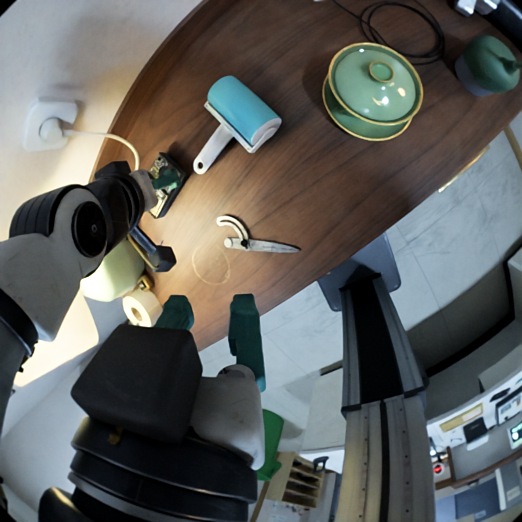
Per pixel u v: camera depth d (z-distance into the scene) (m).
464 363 1.017
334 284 1.004
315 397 1.305
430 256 1.013
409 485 0.163
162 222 0.367
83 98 0.176
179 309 0.132
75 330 0.213
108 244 0.136
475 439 0.390
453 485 0.341
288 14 0.168
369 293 0.834
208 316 0.419
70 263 0.086
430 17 0.095
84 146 0.257
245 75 0.231
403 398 0.354
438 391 1.043
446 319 1.097
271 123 0.220
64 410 1.103
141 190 0.183
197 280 0.391
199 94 0.258
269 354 1.655
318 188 0.270
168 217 0.359
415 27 0.119
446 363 1.156
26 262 0.054
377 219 0.261
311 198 0.278
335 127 0.232
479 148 0.166
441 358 1.205
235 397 0.060
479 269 0.907
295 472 2.287
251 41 0.203
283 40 0.193
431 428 0.561
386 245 0.859
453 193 0.839
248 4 0.168
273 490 1.877
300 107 0.233
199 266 0.377
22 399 0.565
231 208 0.318
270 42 0.198
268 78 0.226
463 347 1.110
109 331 1.699
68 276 0.085
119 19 0.101
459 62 0.111
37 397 0.831
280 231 0.309
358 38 0.162
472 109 0.146
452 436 0.553
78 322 0.218
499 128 0.135
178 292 0.421
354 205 0.264
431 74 0.151
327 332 1.412
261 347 0.106
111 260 0.326
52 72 0.096
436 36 0.112
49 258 0.070
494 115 0.130
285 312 1.448
